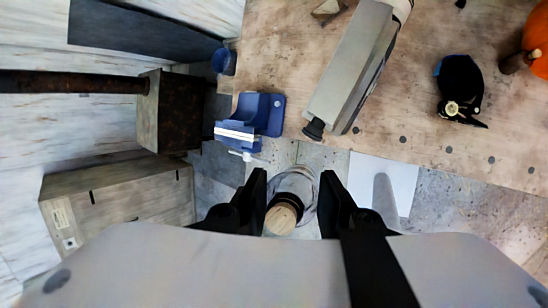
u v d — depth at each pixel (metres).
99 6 0.531
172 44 1.249
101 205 1.266
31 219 0.993
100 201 1.256
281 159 1.570
